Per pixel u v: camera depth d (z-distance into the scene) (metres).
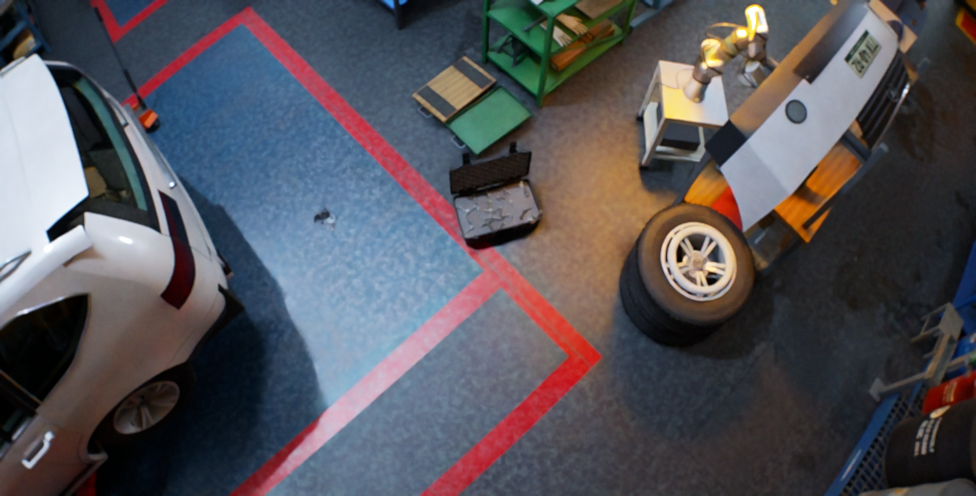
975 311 3.320
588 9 3.700
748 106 2.344
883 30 2.433
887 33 2.443
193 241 2.445
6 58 4.217
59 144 1.833
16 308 1.621
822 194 2.933
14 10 3.936
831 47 2.264
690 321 2.995
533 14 3.669
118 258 1.909
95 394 2.042
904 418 2.953
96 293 1.869
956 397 2.740
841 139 2.255
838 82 2.221
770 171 2.293
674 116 3.277
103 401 2.118
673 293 3.038
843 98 2.208
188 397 2.941
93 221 1.837
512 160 3.460
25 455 1.857
